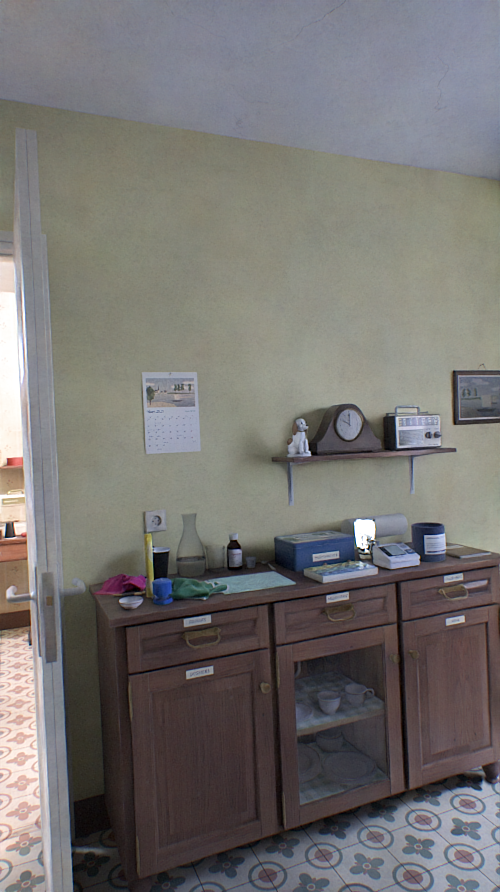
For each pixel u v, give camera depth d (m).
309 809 1.905
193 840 1.758
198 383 2.231
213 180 2.260
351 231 2.494
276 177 2.362
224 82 1.941
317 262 2.431
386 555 2.102
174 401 2.191
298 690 2.262
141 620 1.681
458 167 2.655
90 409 2.078
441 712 2.112
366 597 1.993
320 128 2.261
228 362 2.278
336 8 1.626
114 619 1.652
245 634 1.832
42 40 1.701
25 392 1.502
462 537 2.711
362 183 2.517
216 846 1.783
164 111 2.096
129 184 2.136
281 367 2.365
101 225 2.097
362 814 2.108
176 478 2.196
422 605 2.084
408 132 2.322
